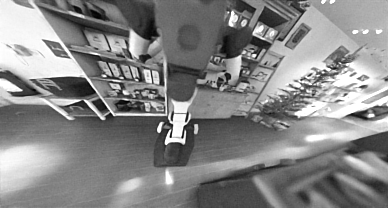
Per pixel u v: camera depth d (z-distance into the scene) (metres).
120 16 0.770
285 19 0.883
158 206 0.535
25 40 0.776
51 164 0.631
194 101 1.225
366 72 2.238
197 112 1.439
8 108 1.046
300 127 2.092
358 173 0.223
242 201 0.238
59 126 0.938
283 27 0.935
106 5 0.712
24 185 0.519
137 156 0.790
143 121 1.265
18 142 0.726
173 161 0.593
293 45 1.298
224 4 0.213
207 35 0.253
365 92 3.205
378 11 0.928
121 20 0.787
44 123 0.940
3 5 0.637
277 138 1.471
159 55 0.992
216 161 0.882
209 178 0.727
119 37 0.863
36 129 0.860
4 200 0.460
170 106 1.204
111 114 1.285
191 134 1.010
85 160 0.691
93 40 0.800
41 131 0.850
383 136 1.549
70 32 0.677
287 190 0.162
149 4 0.300
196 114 1.475
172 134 0.789
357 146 1.708
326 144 1.571
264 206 0.183
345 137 2.012
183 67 0.340
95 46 0.832
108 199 0.526
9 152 0.653
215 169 0.805
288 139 1.503
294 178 0.208
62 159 0.670
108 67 0.963
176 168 0.754
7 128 0.819
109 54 0.755
